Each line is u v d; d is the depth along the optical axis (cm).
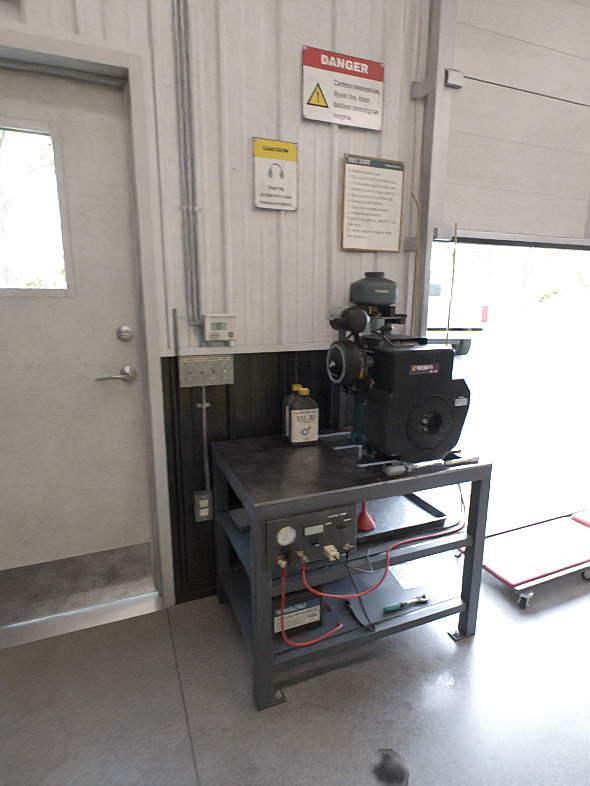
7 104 145.8
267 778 122.7
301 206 180.9
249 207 173.2
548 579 193.9
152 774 123.6
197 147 162.1
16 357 160.8
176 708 143.5
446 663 161.5
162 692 149.3
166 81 154.4
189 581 194.7
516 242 217.1
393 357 145.6
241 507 188.3
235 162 168.1
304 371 195.8
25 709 143.0
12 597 176.1
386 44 179.3
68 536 179.8
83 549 183.0
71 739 133.4
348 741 133.0
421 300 198.2
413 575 188.0
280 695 147.1
